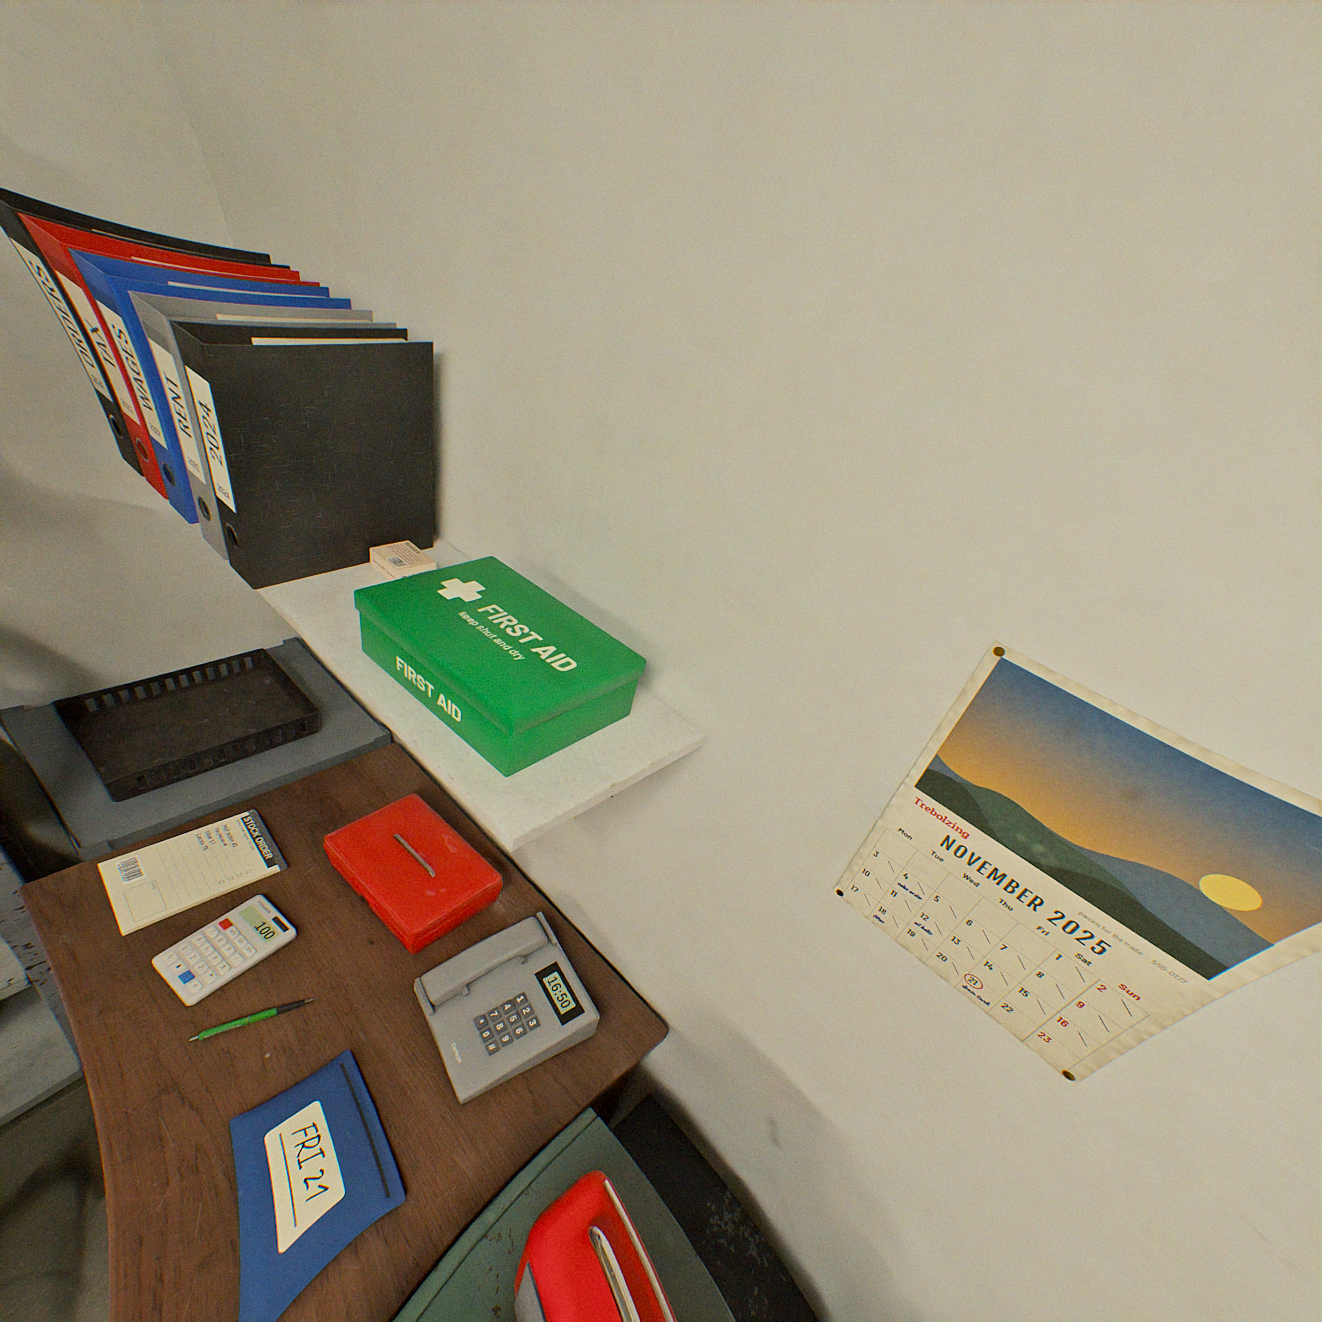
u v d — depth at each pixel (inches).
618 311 26.71
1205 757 18.44
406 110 30.92
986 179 17.56
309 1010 39.73
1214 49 15.32
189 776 50.71
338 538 35.95
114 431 41.10
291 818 49.68
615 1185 32.26
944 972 26.96
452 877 44.59
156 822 47.58
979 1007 26.40
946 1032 28.15
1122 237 16.29
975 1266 31.95
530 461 33.55
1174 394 16.46
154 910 42.52
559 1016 39.52
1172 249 15.89
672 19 21.78
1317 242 14.92
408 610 29.44
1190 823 19.24
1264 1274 23.64
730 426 25.05
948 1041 28.24
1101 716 19.79
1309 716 16.98
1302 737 17.20
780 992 34.74
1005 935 24.50
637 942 42.84
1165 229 15.89
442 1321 28.92
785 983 34.21
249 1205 33.30
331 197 37.12
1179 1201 24.29
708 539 27.58
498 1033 38.94
